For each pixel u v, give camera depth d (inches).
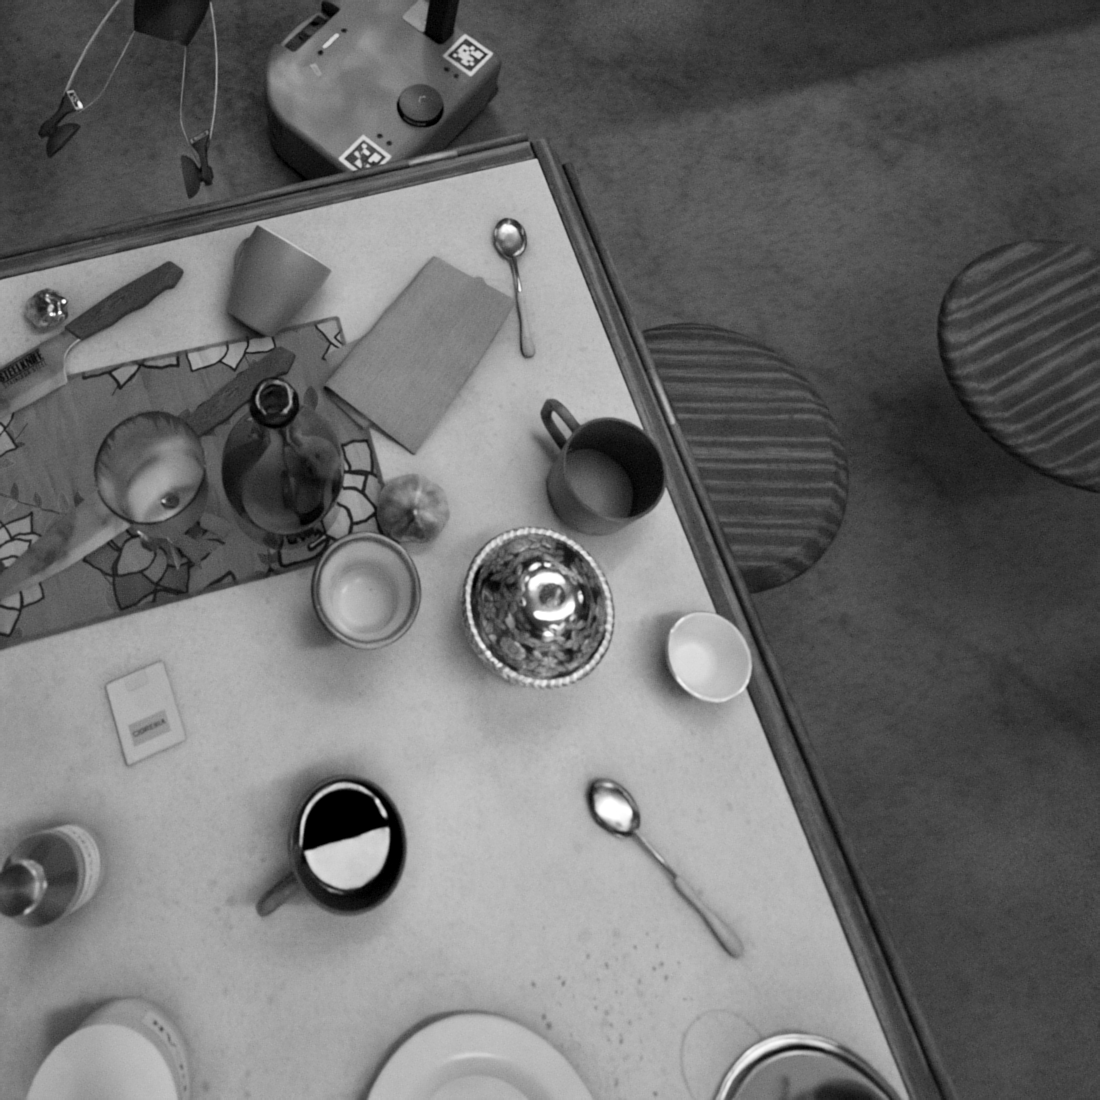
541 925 32.05
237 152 77.26
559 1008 31.19
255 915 32.23
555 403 35.94
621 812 33.23
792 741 34.11
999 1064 54.06
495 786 33.61
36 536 37.05
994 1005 55.08
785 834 33.00
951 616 63.05
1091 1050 54.27
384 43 73.75
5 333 40.37
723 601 35.92
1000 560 64.39
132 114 78.80
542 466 37.92
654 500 34.32
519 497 37.45
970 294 53.13
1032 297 53.01
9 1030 31.13
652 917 32.11
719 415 50.62
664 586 36.13
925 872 57.57
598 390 39.11
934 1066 30.77
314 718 34.50
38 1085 27.32
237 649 35.42
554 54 80.65
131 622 35.83
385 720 34.45
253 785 33.70
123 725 34.31
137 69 80.55
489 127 77.92
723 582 36.18
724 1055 30.70
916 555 64.55
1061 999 55.17
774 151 76.73
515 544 32.54
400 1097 29.71
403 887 32.49
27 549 36.71
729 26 81.55
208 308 40.70
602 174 76.09
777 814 33.23
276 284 38.21
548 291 40.83
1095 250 54.31
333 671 35.09
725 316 71.28
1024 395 50.85
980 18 81.53
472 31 81.68
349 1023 31.09
